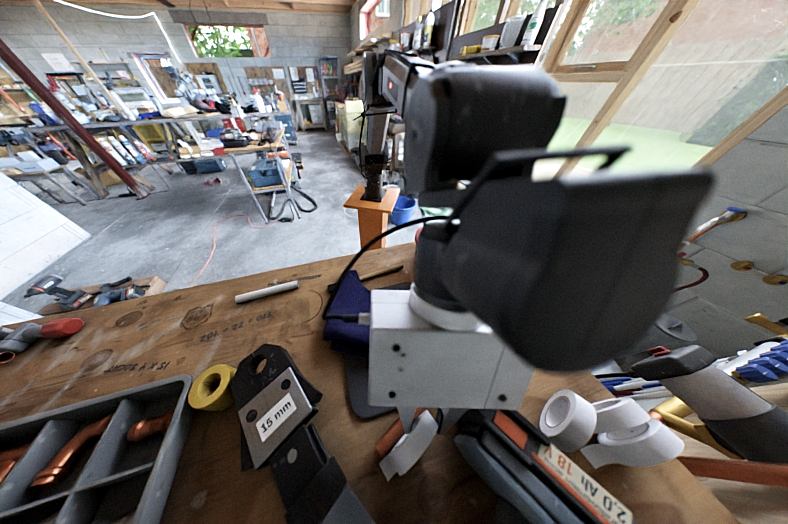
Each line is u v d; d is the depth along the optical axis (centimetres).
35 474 18.8
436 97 8.6
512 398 14.7
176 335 31.1
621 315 6.0
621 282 5.5
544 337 5.9
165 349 29.5
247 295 35.1
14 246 149.7
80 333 31.6
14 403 24.5
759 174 69.1
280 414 19.7
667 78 493.2
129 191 269.3
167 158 262.0
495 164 6.7
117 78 460.1
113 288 132.2
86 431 20.8
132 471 17.7
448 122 8.6
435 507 18.1
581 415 18.4
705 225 74.6
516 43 130.9
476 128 8.8
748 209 72.2
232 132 150.8
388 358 13.6
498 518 15.1
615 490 18.6
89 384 26.1
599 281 5.4
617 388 67.0
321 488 15.5
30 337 29.7
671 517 17.3
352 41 524.4
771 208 68.3
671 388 32.7
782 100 64.1
